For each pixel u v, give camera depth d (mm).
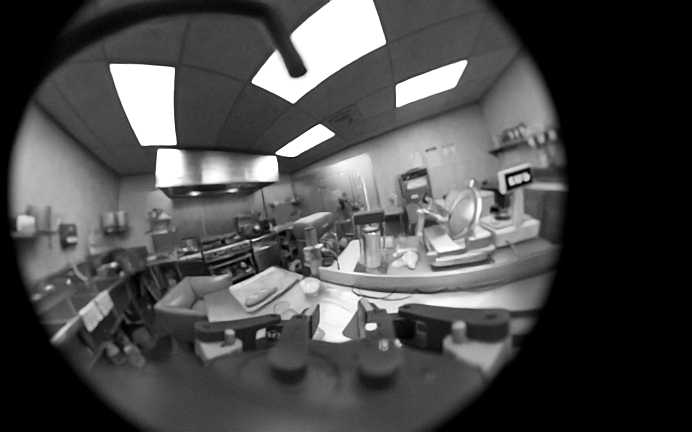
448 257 228
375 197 2377
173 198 1794
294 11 214
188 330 384
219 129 1296
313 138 2096
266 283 729
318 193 3574
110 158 539
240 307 473
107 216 483
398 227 1962
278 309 458
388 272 485
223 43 350
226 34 293
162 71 303
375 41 332
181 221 1855
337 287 546
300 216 4168
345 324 280
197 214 2135
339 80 841
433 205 518
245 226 2522
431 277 219
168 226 1630
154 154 1113
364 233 715
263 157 2318
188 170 1331
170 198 1686
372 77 732
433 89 537
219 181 1641
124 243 842
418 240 603
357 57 531
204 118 1011
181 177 1248
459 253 180
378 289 407
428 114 1089
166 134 916
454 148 870
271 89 899
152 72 256
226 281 1082
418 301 199
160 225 1512
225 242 2110
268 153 2438
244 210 2952
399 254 568
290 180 4353
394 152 1937
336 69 697
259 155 2257
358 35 327
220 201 2568
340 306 394
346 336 220
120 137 477
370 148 2342
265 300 539
